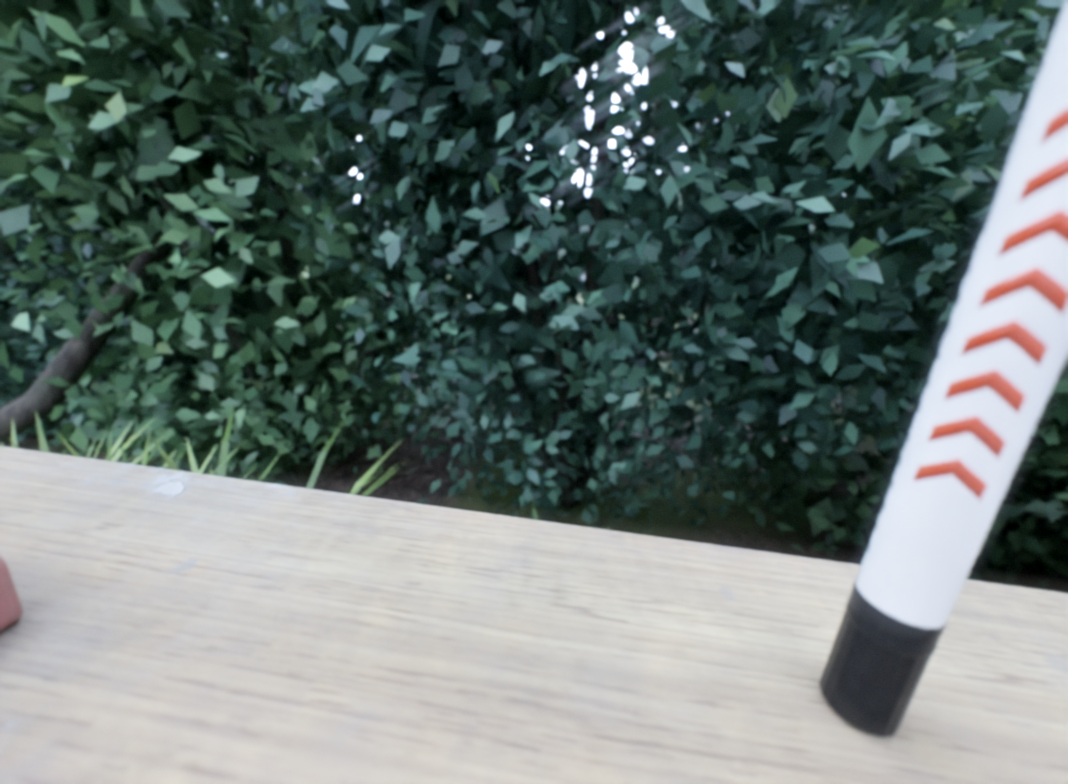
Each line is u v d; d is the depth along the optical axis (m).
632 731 0.089
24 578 0.116
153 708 0.086
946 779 0.084
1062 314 0.064
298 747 0.081
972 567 1.554
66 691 0.088
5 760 0.076
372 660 0.100
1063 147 0.061
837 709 0.094
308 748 0.081
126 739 0.081
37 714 0.084
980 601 0.135
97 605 0.109
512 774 0.080
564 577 0.132
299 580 0.123
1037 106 0.064
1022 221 0.065
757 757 0.085
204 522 0.145
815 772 0.084
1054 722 0.097
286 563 0.129
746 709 0.095
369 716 0.088
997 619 0.128
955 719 0.096
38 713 0.084
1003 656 0.115
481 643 0.107
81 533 0.136
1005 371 0.068
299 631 0.106
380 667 0.098
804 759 0.086
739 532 1.665
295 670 0.096
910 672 0.085
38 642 0.098
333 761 0.079
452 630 0.110
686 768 0.083
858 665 0.090
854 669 0.091
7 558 0.123
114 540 0.133
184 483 0.168
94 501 0.152
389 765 0.080
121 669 0.094
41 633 0.101
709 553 0.149
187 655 0.098
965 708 0.099
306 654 0.100
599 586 0.129
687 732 0.089
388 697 0.092
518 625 0.113
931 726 0.094
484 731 0.087
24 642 0.098
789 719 0.094
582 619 0.116
